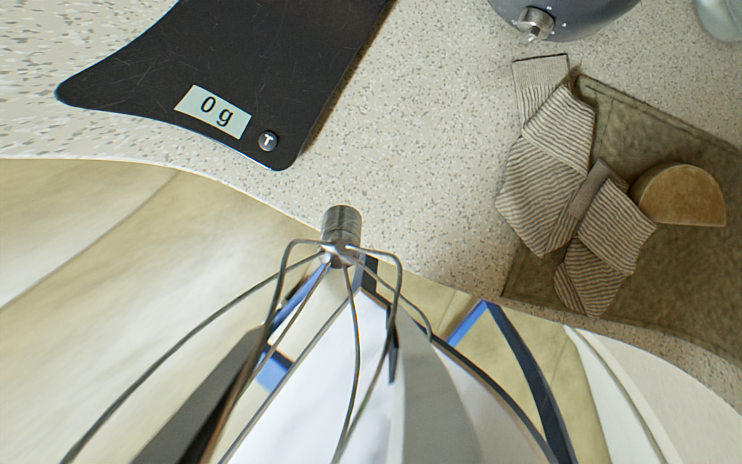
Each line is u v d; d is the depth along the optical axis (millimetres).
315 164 355
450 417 99
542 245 384
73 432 971
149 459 110
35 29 322
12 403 964
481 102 413
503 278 384
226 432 1004
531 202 393
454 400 103
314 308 1062
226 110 323
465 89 410
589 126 418
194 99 317
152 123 321
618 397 945
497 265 385
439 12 418
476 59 420
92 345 979
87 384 975
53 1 327
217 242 1028
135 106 307
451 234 378
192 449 108
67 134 313
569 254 394
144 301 993
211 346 1005
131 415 982
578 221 410
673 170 429
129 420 981
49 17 324
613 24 480
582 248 401
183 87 316
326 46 361
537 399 628
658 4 506
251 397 1014
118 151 315
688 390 762
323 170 356
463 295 1195
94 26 327
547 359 1225
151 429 985
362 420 427
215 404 114
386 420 432
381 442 430
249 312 1024
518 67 428
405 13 407
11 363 967
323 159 358
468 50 419
